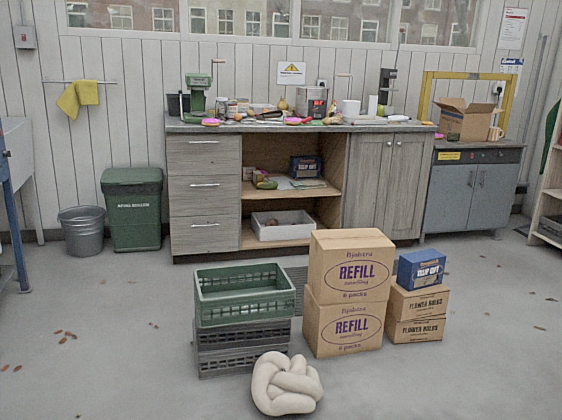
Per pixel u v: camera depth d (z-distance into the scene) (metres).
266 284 2.184
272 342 1.972
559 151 3.253
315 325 2.091
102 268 2.847
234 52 3.085
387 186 3.076
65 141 3.003
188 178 2.710
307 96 3.025
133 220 2.987
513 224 3.909
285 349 2.016
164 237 3.334
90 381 1.911
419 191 3.154
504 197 3.416
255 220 3.167
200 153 2.678
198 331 1.872
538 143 3.938
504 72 3.657
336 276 1.999
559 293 2.800
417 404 1.868
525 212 4.118
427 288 2.195
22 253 2.479
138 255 3.039
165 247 3.174
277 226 3.073
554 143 3.218
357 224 3.126
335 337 2.096
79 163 3.072
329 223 3.294
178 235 2.815
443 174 3.209
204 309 1.824
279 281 2.156
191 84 2.621
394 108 3.521
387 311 2.297
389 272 2.049
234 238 2.918
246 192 2.954
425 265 2.150
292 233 3.117
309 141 3.414
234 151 2.726
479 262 3.167
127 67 2.947
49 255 2.982
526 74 3.716
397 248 3.330
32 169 2.880
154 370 1.991
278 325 1.949
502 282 2.903
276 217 3.364
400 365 2.095
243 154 3.318
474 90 3.652
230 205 2.836
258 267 2.140
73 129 2.991
